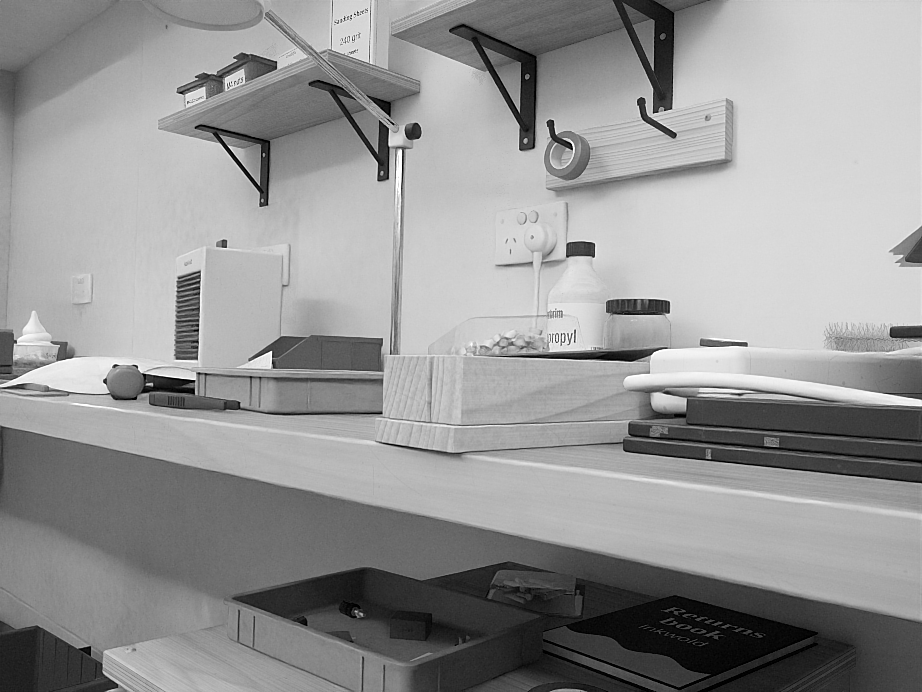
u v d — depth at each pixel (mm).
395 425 379
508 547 1086
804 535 249
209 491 1638
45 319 2308
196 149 1723
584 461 330
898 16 771
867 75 789
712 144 879
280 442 449
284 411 573
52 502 2225
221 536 1600
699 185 909
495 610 711
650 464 325
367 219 1316
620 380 422
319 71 1155
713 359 389
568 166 957
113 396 718
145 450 563
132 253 1925
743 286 869
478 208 1145
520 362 377
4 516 2496
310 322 1416
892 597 232
